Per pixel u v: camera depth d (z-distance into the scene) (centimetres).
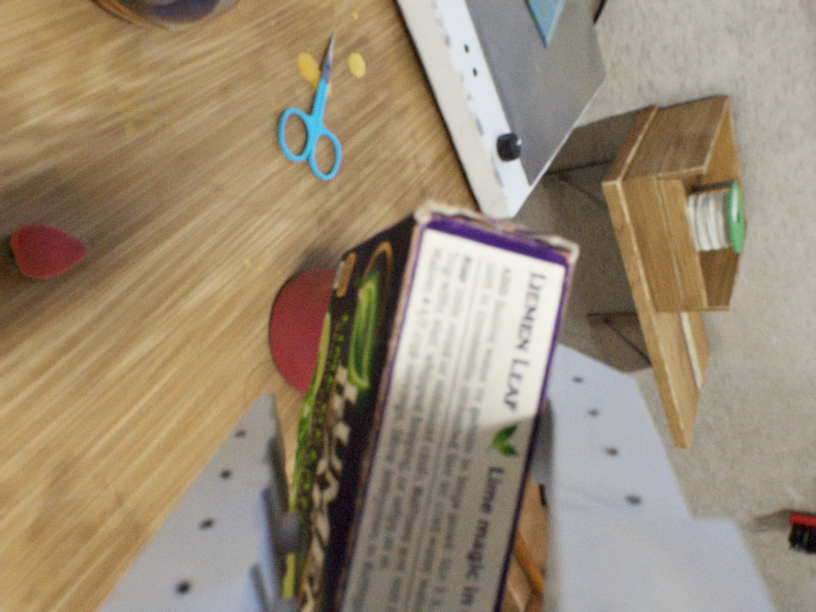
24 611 26.6
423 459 9.0
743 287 90.2
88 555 28.8
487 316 9.2
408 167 49.4
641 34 75.1
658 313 77.0
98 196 29.6
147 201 31.6
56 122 28.1
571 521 6.0
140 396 31.0
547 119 60.3
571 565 5.5
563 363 10.9
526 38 57.1
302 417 14.9
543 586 109.7
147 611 6.6
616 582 5.4
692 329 91.0
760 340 94.5
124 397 30.3
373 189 45.9
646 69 77.3
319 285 36.2
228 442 9.5
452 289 9.1
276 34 38.8
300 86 40.3
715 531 5.8
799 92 71.0
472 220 9.3
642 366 109.3
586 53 69.2
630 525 5.9
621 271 98.5
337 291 14.6
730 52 71.8
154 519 31.4
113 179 30.2
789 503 113.7
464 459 9.1
